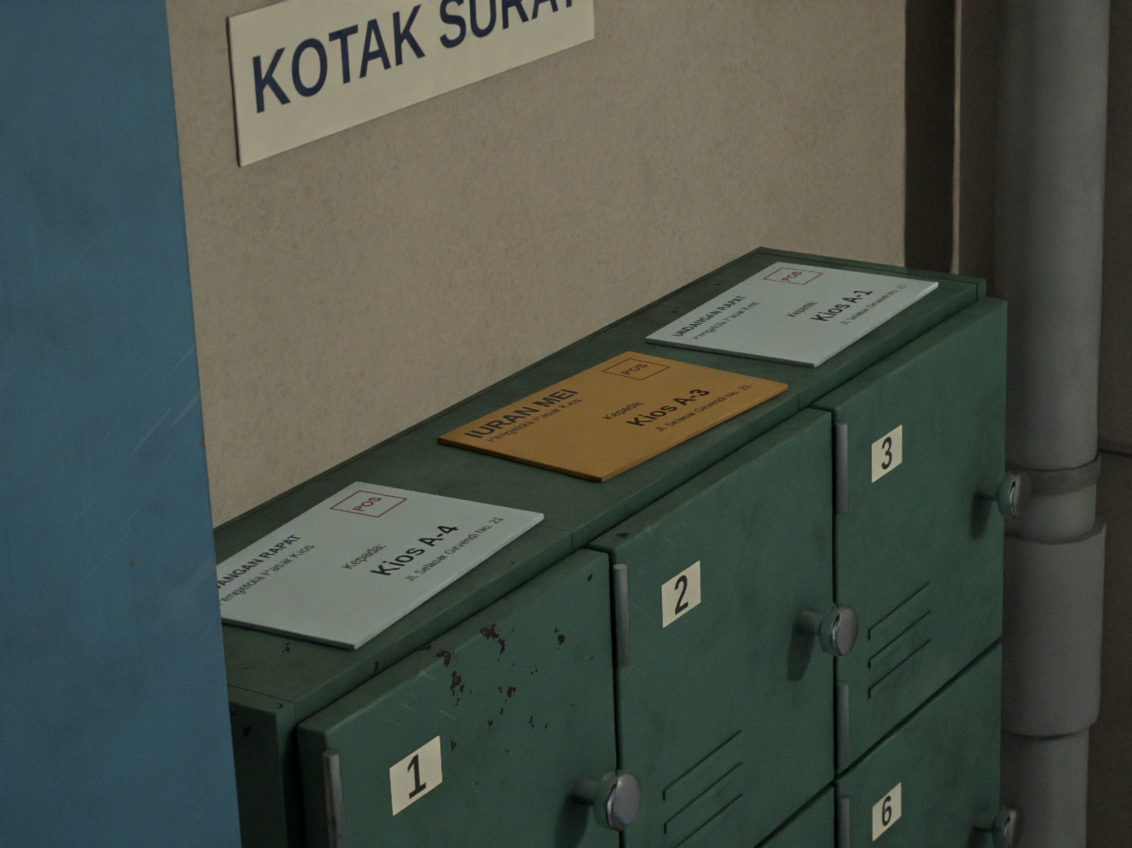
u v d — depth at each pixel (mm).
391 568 1228
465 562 1231
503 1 1417
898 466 1509
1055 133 1777
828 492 1442
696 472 1358
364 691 1134
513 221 1460
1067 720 1916
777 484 1392
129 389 757
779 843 1459
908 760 1583
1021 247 1812
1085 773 1957
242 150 1261
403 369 1398
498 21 1416
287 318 1312
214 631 794
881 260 1836
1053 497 1864
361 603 1193
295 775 1117
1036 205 1797
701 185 1620
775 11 1662
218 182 1253
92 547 763
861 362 1492
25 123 718
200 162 1241
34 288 732
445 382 1431
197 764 803
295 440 1332
